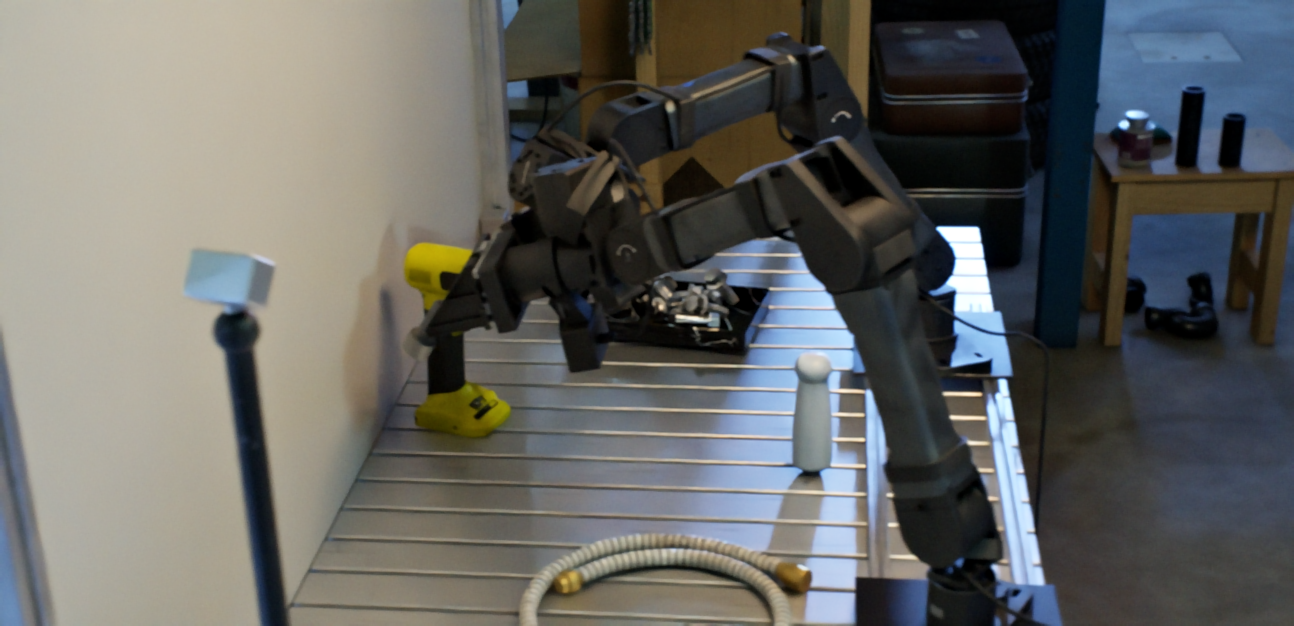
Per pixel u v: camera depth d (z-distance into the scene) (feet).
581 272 5.616
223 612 5.040
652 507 6.134
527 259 5.663
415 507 6.196
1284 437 11.851
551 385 7.070
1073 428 12.063
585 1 10.890
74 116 4.005
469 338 7.497
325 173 5.947
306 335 5.766
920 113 14.390
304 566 5.799
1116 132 13.301
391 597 5.673
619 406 6.857
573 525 6.041
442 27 7.659
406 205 7.071
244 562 5.208
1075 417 12.209
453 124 7.909
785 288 7.870
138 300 4.382
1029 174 14.715
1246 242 13.543
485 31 8.279
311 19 5.765
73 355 4.020
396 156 6.897
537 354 7.324
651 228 5.324
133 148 4.336
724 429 6.649
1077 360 13.032
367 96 6.460
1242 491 11.221
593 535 5.976
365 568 5.839
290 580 5.653
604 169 5.569
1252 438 11.852
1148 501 11.142
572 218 5.505
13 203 3.720
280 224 5.478
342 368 6.195
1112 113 18.365
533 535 5.991
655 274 5.417
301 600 5.678
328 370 6.024
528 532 6.010
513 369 7.199
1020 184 14.427
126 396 4.321
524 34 12.236
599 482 6.310
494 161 8.542
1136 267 14.598
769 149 11.184
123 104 4.273
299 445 5.715
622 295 6.052
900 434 4.985
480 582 5.733
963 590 5.075
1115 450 11.761
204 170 4.818
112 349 4.232
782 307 7.685
